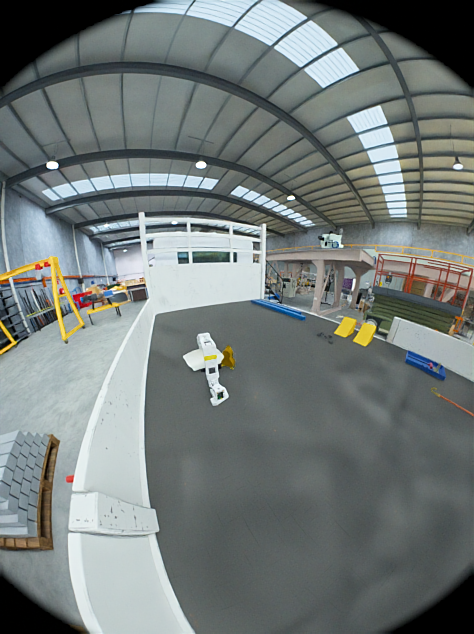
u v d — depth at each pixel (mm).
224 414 522
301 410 518
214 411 535
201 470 325
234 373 758
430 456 191
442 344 571
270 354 924
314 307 5028
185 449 383
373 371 676
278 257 6011
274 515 209
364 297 9541
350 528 135
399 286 6812
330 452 343
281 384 668
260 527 186
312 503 221
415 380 532
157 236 1545
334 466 299
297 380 686
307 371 745
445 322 1674
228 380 708
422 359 676
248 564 107
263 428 460
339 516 172
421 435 272
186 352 959
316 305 4931
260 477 306
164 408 532
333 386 619
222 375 744
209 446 399
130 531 99
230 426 472
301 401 561
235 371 774
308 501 228
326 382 651
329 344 1016
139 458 329
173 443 398
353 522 146
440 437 221
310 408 522
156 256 1747
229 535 170
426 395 419
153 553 106
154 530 147
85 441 170
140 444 374
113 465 200
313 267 13040
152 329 1363
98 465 160
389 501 151
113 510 104
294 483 279
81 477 111
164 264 1843
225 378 722
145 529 129
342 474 271
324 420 460
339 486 243
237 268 2272
